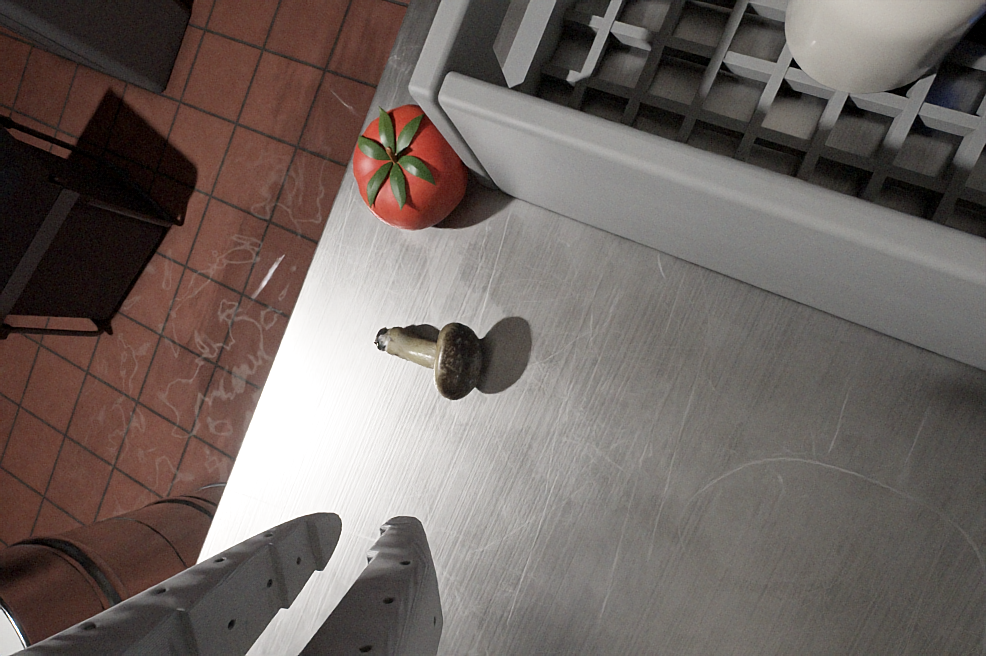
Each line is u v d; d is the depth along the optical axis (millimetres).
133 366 1452
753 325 241
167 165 1427
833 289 195
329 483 299
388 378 289
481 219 276
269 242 1338
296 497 304
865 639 228
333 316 299
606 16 248
